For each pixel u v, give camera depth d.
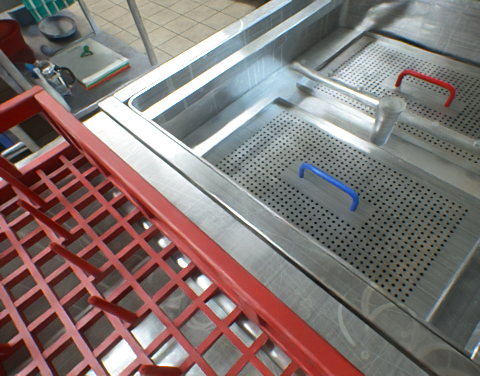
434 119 0.568
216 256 0.204
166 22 2.286
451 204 0.468
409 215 0.463
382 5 0.678
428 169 0.509
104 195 0.434
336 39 0.744
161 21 2.301
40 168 0.377
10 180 0.300
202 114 0.600
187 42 2.104
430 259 0.423
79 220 0.329
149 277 0.592
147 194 0.238
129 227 0.319
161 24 2.275
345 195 0.492
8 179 0.299
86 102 1.553
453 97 0.564
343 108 0.602
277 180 0.520
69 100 1.575
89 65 1.678
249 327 0.269
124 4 2.513
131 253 0.311
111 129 0.429
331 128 0.576
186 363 0.244
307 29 0.689
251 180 0.525
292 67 0.573
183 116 0.566
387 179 0.503
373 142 0.546
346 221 0.467
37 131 1.715
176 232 0.219
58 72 1.487
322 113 0.605
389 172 0.510
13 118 0.324
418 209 0.468
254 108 0.629
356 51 0.707
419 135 0.549
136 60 1.730
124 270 0.292
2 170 0.291
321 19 0.706
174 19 2.301
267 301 0.185
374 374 0.242
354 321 0.265
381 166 0.518
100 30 1.960
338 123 0.586
